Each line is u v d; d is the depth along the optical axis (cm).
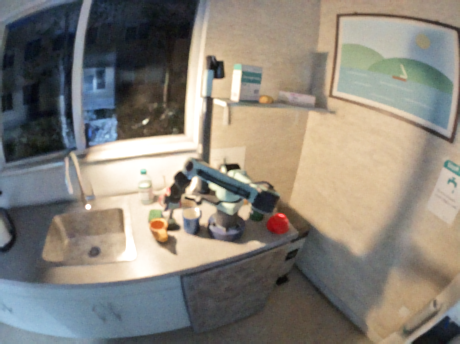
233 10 90.2
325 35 117.0
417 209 80.1
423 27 51.8
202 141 74.2
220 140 124.1
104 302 62.3
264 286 107.3
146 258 69.9
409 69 71.2
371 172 108.5
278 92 128.5
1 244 36.4
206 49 95.6
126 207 96.2
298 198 172.3
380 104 94.6
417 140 77.9
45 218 70.8
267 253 90.2
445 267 56.8
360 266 116.1
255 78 102.3
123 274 59.9
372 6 75.3
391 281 91.1
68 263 54.2
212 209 106.0
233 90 104.2
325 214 146.3
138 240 77.8
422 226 76.3
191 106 113.0
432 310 39.7
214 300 89.9
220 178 54.4
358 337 98.5
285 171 162.8
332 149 134.7
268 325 120.2
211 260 74.9
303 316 126.9
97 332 68.1
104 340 79.3
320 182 148.4
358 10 85.7
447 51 44.8
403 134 85.5
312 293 148.7
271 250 91.3
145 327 83.5
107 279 55.4
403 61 72.9
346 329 108.9
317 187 151.7
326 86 129.2
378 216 105.0
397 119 87.4
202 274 75.5
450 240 57.5
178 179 57.2
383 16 71.0
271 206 51.5
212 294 86.1
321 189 148.2
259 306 122.3
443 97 57.0
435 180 69.4
